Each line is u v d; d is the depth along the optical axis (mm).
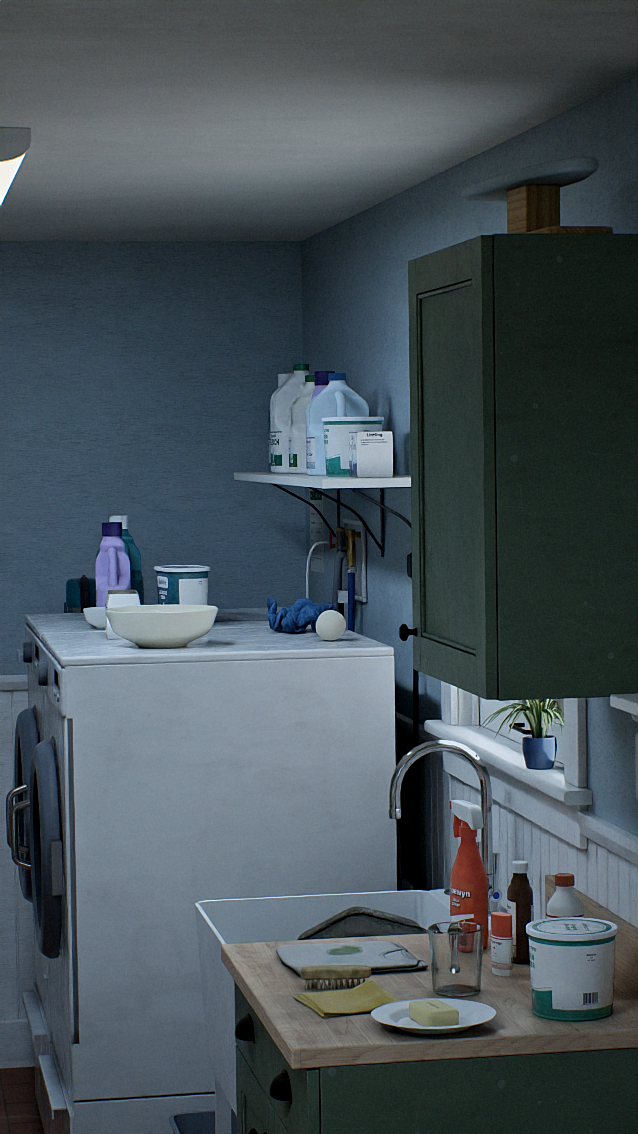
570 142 4398
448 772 5419
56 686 5435
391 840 5469
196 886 5395
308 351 7156
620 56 3790
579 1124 3811
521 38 3604
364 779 5450
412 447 4228
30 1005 6471
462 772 5284
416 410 4188
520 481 3740
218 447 7219
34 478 7127
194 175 5396
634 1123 3827
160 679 5357
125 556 6294
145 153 4970
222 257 7192
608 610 3776
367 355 6287
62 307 7116
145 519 7191
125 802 5357
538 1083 3795
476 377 3759
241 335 7214
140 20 3401
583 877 4432
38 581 7145
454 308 3927
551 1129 3803
